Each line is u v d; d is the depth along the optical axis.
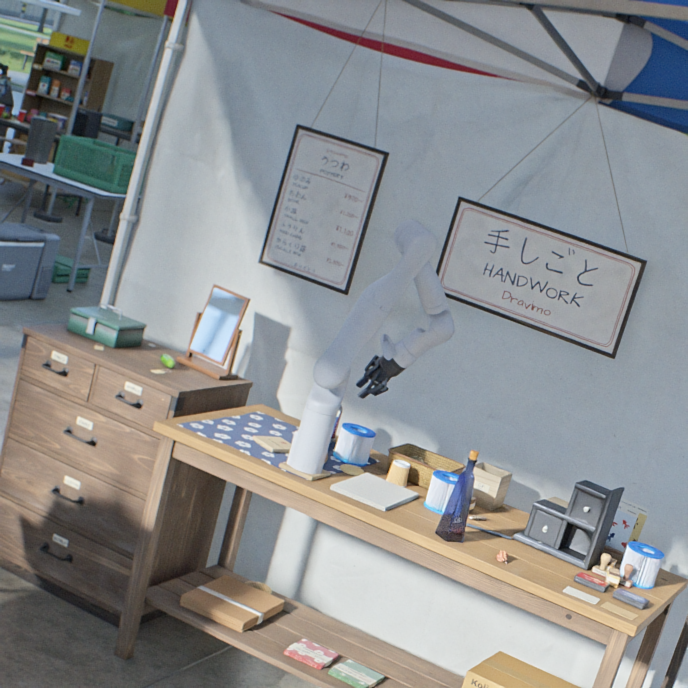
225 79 4.162
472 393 4.126
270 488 3.618
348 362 3.517
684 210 3.799
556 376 4.031
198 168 4.247
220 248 4.298
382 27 3.958
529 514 4.000
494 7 3.845
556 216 3.926
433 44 3.917
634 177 3.849
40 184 11.295
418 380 4.185
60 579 4.067
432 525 3.580
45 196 10.970
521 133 3.904
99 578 4.018
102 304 4.092
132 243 4.374
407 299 4.159
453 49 3.905
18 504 4.069
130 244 4.377
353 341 3.496
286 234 4.119
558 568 3.586
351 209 4.037
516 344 4.045
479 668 3.752
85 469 3.961
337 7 3.991
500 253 3.927
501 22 3.847
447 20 3.854
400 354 3.742
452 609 4.275
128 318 4.149
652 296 3.893
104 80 13.544
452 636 4.293
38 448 4.003
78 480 3.973
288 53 4.057
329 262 4.093
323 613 4.426
